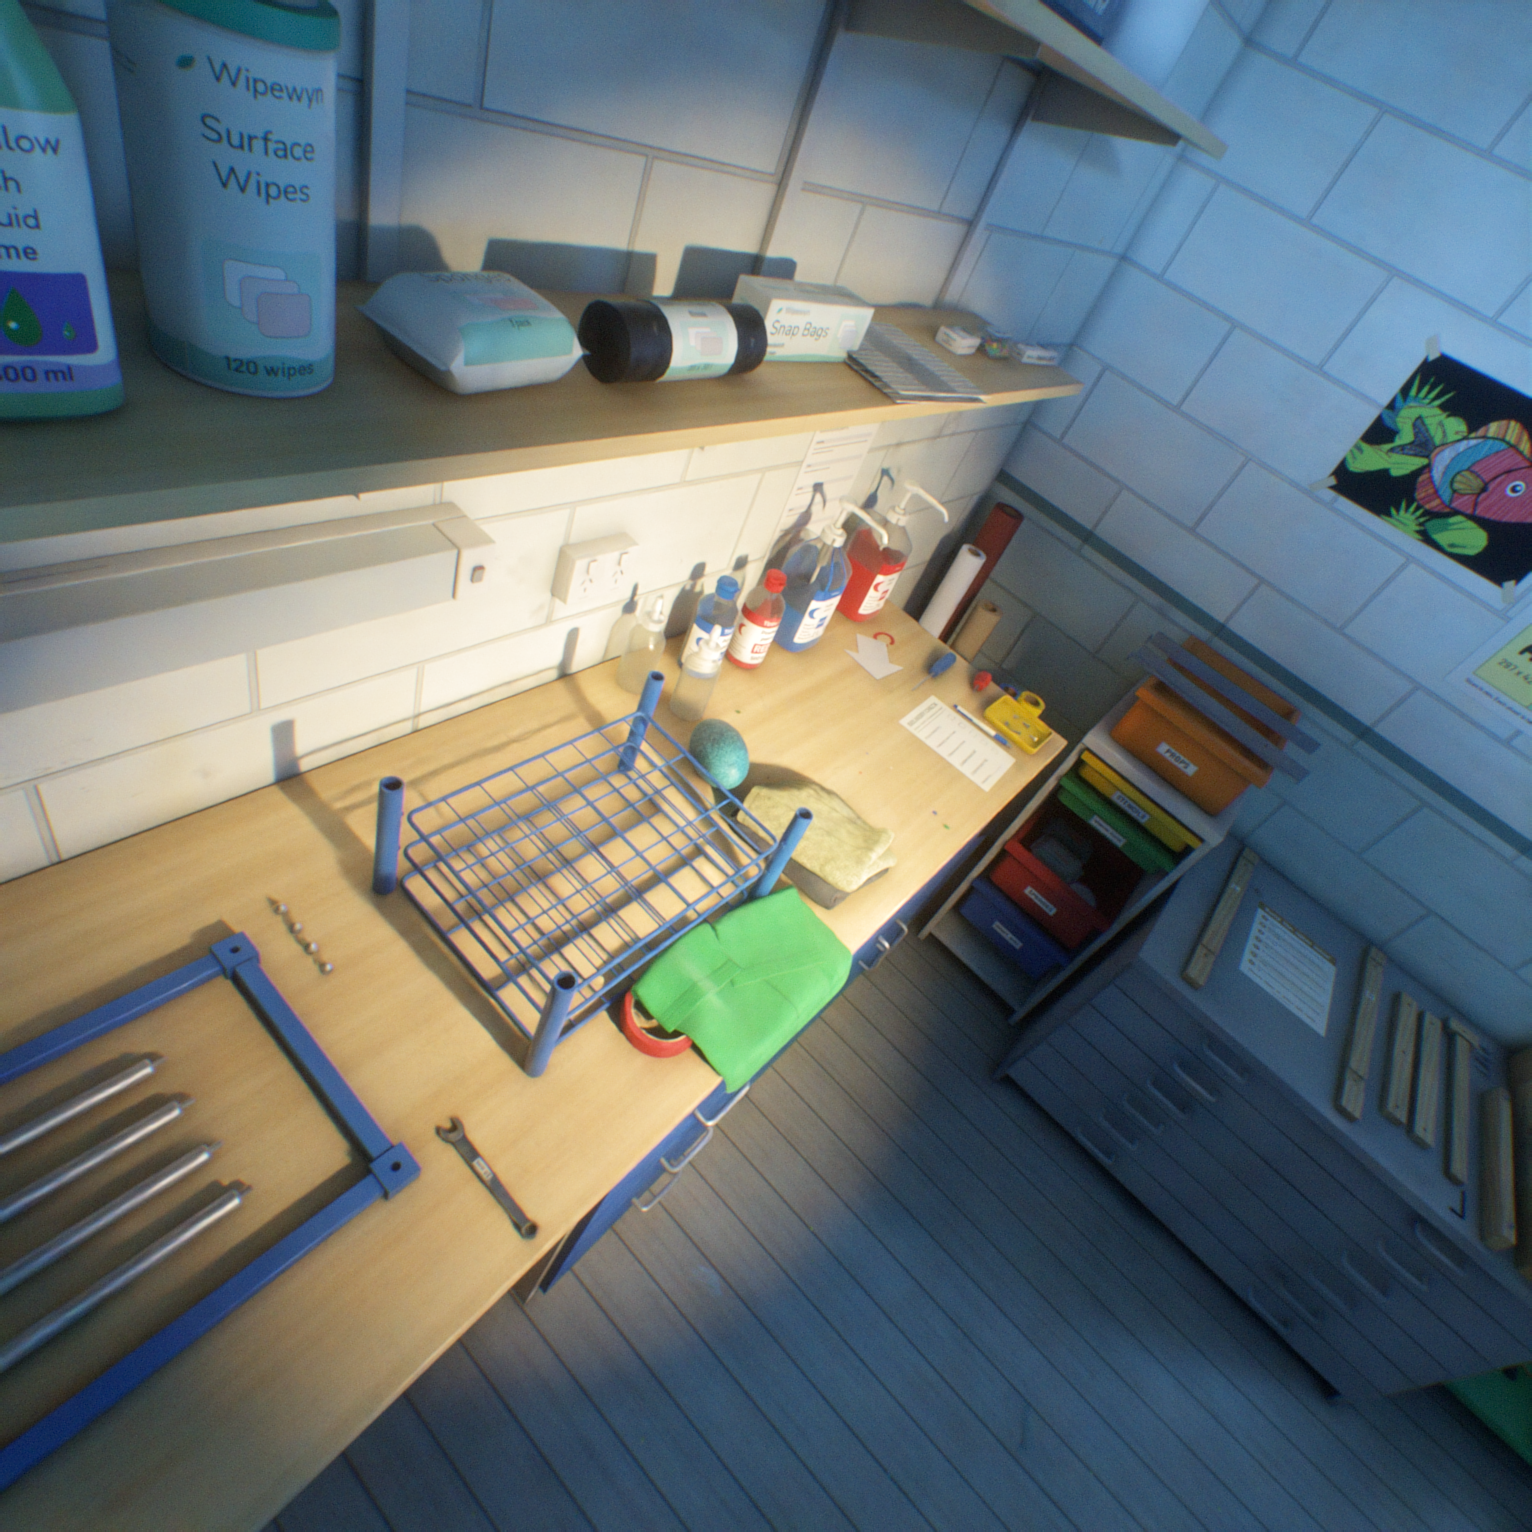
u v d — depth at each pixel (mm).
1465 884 1933
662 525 1257
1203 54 1544
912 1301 1720
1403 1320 1698
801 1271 1681
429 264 735
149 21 396
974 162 1236
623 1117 888
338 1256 719
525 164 739
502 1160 817
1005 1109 2125
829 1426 1518
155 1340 629
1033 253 1565
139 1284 660
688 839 1186
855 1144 1910
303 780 1023
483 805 1096
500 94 685
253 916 889
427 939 943
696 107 829
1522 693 1746
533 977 950
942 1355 1670
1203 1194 1884
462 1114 832
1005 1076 2195
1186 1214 1933
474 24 638
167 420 476
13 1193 670
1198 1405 1790
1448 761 1868
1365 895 2072
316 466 497
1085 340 2008
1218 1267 1932
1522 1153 1721
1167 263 1854
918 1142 1972
